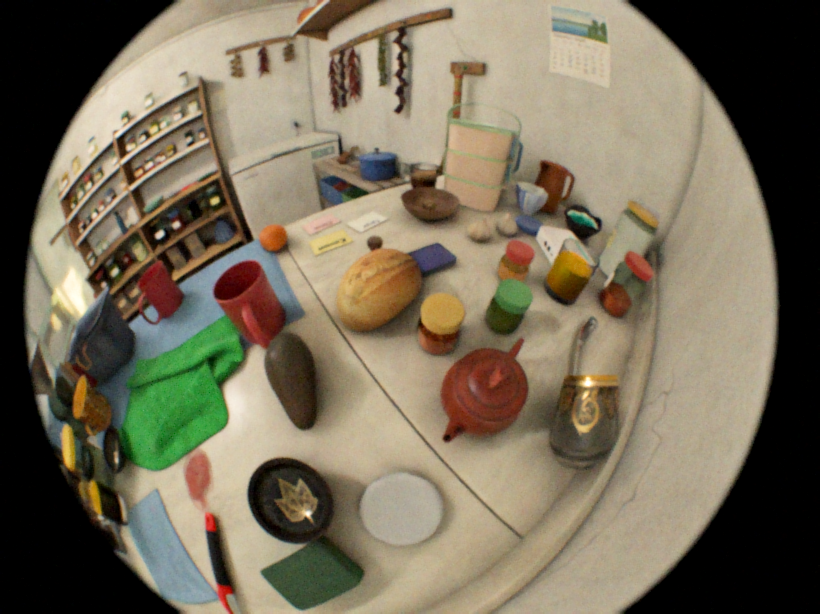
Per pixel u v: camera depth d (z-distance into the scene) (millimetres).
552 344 311
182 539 89
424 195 571
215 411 235
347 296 294
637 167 369
